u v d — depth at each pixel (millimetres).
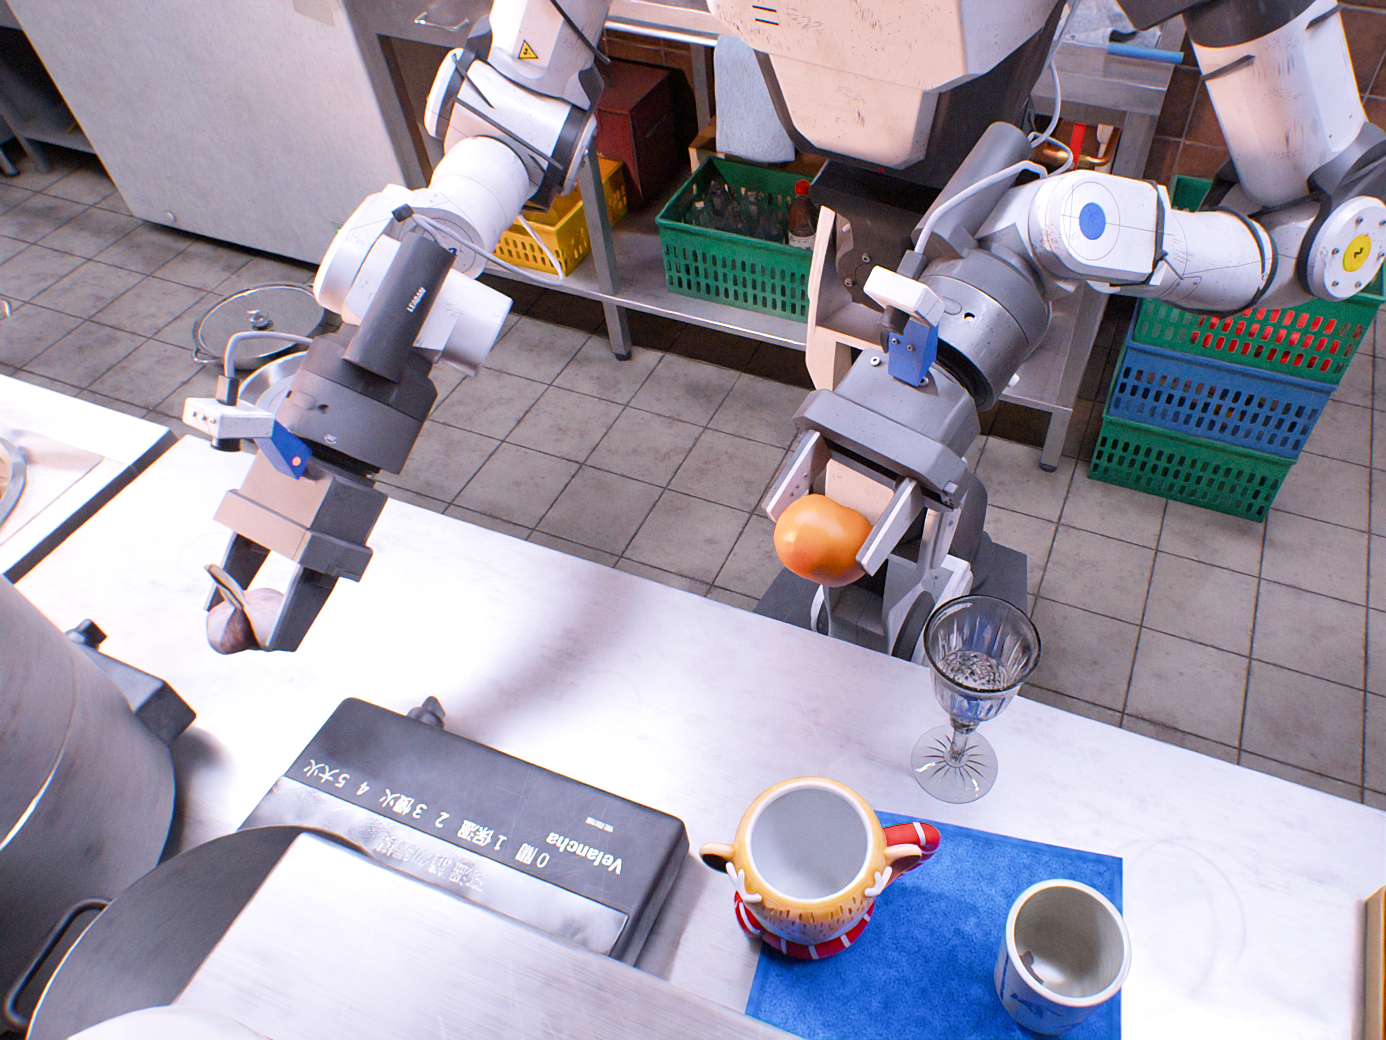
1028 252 633
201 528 939
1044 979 663
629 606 882
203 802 760
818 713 812
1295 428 1859
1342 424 2248
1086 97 1527
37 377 2337
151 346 2412
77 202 2826
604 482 2123
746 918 669
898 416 612
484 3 1794
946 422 602
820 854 715
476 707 815
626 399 2295
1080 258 624
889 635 1419
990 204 637
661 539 2020
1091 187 622
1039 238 624
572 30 826
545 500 2089
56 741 618
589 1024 247
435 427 2232
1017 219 625
